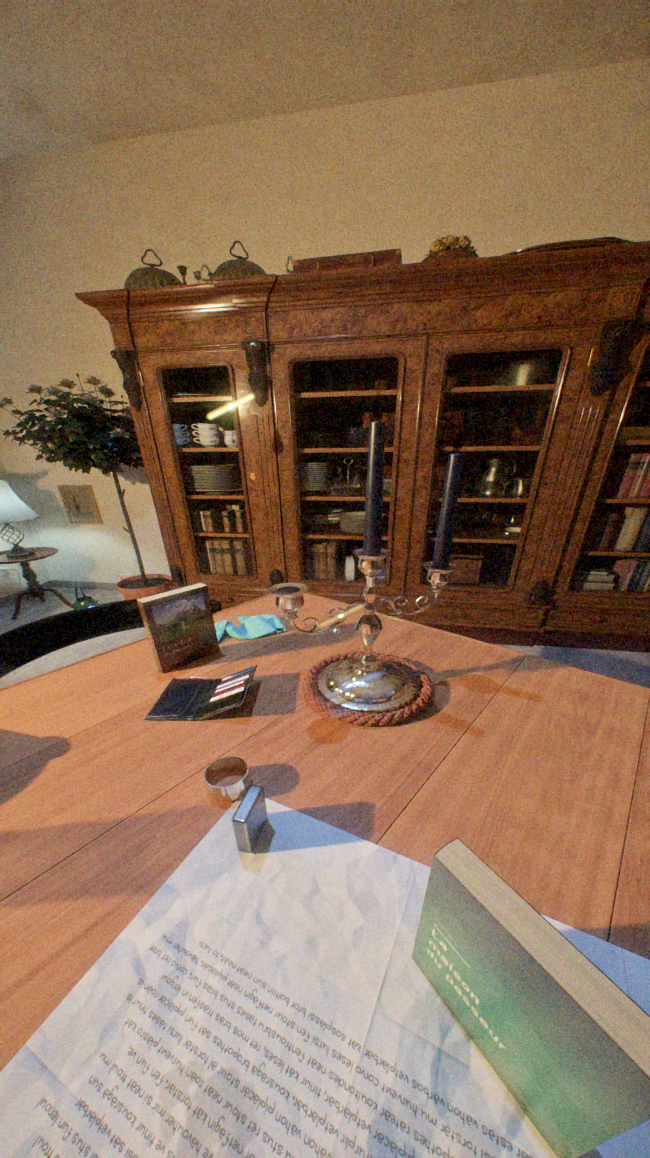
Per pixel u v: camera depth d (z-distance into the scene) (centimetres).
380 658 61.6
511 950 16.8
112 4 109.8
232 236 166.7
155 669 60.8
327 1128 19.5
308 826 35.2
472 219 151.9
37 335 199.3
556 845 33.3
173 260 174.3
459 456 43.5
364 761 42.4
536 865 31.7
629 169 139.0
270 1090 20.7
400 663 59.8
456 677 57.8
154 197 164.6
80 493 238.8
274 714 50.1
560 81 131.9
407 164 147.5
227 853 32.9
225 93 137.5
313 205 157.6
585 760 42.3
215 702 50.6
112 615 86.4
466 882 18.5
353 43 121.1
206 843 33.7
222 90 136.4
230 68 128.6
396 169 148.6
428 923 22.5
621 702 51.8
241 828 31.0
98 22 114.4
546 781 39.7
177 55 124.2
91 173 164.2
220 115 146.5
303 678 58.0
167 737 46.3
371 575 46.0
